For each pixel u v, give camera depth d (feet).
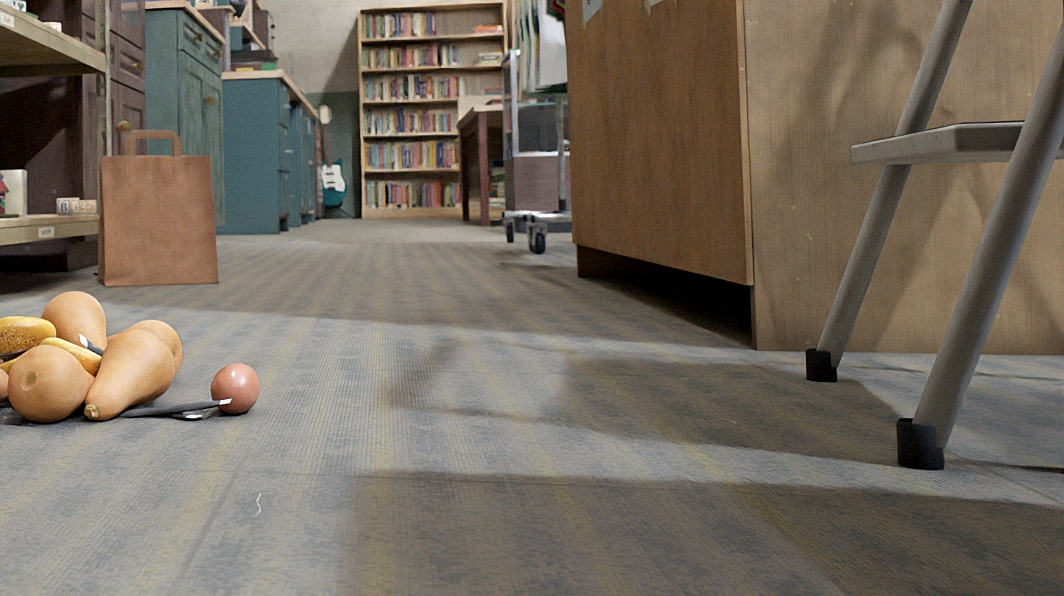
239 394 3.280
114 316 6.233
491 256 11.972
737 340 4.864
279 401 3.542
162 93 13.308
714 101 4.939
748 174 4.572
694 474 2.550
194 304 6.890
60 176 10.364
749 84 4.585
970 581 1.828
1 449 2.904
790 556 1.966
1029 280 4.333
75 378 3.211
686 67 5.379
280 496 2.408
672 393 3.591
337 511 2.287
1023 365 4.067
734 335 5.037
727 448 2.806
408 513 2.266
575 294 7.234
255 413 3.348
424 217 34.524
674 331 5.213
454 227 23.773
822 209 4.505
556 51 13.086
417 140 35.497
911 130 3.701
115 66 11.630
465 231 20.907
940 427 2.560
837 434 2.951
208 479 2.563
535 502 2.334
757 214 4.558
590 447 2.837
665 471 2.581
